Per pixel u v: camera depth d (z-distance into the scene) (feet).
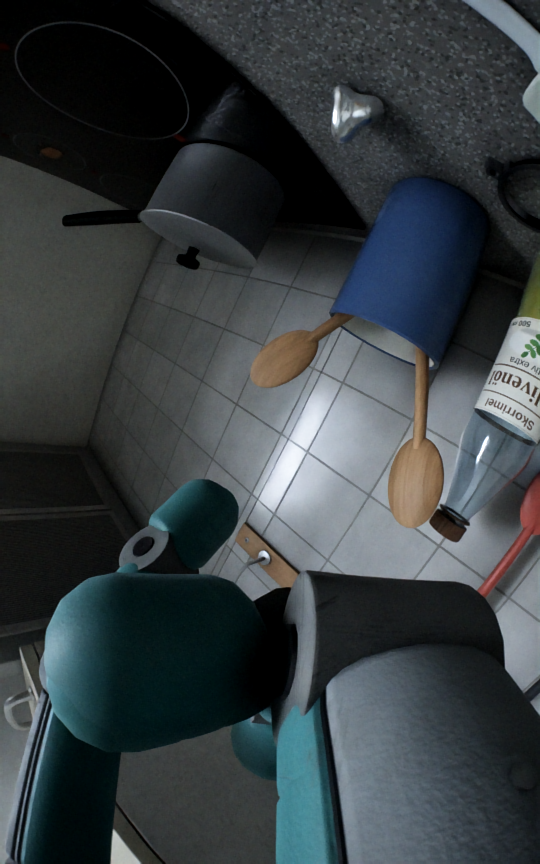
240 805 0.658
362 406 1.189
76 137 0.872
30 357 2.102
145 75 0.464
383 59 0.279
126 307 2.477
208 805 0.628
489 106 0.265
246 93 0.504
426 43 0.197
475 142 0.380
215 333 1.748
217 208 0.893
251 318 1.578
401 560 1.055
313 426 1.326
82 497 2.108
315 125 0.583
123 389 2.428
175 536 0.307
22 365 2.083
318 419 1.312
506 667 0.740
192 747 0.828
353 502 1.195
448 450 0.975
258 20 0.254
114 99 0.587
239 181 0.867
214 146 0.801
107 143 0.920
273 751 0.170
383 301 0.688
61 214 1.665
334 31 0.245
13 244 1.551
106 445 2.580
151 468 2.088
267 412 1.484
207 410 1.750
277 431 1.443
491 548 0.852
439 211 0.590
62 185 1.532
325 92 0.439
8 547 1.374
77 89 0.516
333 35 0.257
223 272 1.743
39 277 1.829
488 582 0.764
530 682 0.665
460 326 0.943
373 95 0.394
